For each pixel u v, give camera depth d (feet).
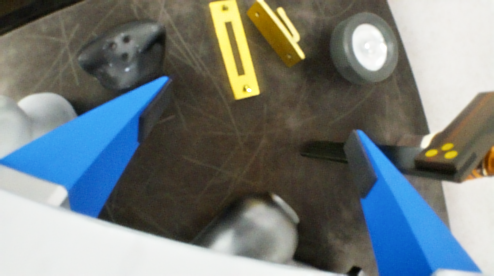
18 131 0.359
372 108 0.939
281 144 0.839
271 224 0.619
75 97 0.663
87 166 0.195
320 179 0.884
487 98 0.486
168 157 0.741
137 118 0.286
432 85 1.121
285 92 0.837
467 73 0.950
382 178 0.304
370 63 0.785
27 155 0.185
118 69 0.383
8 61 0.604
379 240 0.276
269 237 0.608
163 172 0.738
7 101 0.327
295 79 0.846
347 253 0.930
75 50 0.658
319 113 0.875
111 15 0.681
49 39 0.635
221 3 0.763
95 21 0.669
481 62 0.880
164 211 0.742
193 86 0.755
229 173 0.794
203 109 0.765
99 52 0.364
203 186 0.772
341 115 0.900
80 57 0.345
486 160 0.665
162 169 0.737
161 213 0.740
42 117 0.483
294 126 0.850
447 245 0.225
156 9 0.716
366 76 0.752
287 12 0.832
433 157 0.436
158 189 0.736
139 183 0.720
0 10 2.856
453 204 1.251
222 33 0.768
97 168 0.212
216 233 0.623
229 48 0.775
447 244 0.226
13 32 0.604
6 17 2.468
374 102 0.941
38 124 0.464
